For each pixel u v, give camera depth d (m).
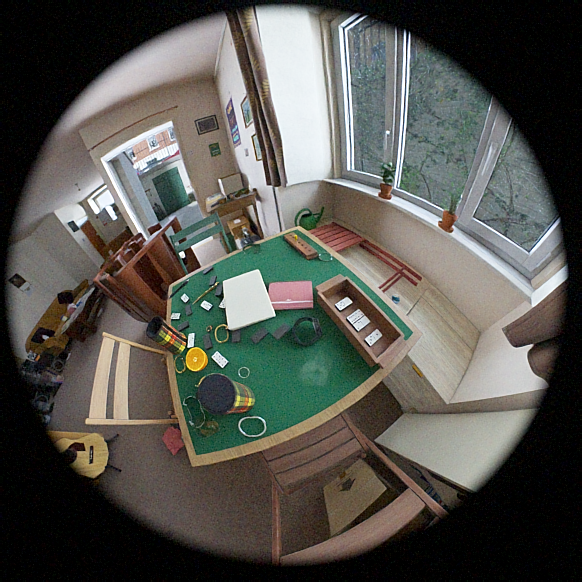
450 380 0.364
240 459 0.550
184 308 0.526
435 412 0.375
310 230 1.194
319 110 0.627
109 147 0.651
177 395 0.305
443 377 0.388
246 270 0.617
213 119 1.140
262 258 0.654
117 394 0.283
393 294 0.707
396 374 0.637
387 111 0.416
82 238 1.841
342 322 0.374
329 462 0.291
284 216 1.223
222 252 2.075
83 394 0.636
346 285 0.478
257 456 0.569
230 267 0.646
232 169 1.809
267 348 0.398
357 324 0.391
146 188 3.958
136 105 0.524
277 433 0.243
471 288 0.466
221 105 0.998
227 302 0.493
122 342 0.452
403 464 0.339
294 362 0.363
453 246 0.513
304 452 0.332
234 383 0.248
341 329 0.395
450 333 0.505
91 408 0.165
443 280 0.647
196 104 0.889
